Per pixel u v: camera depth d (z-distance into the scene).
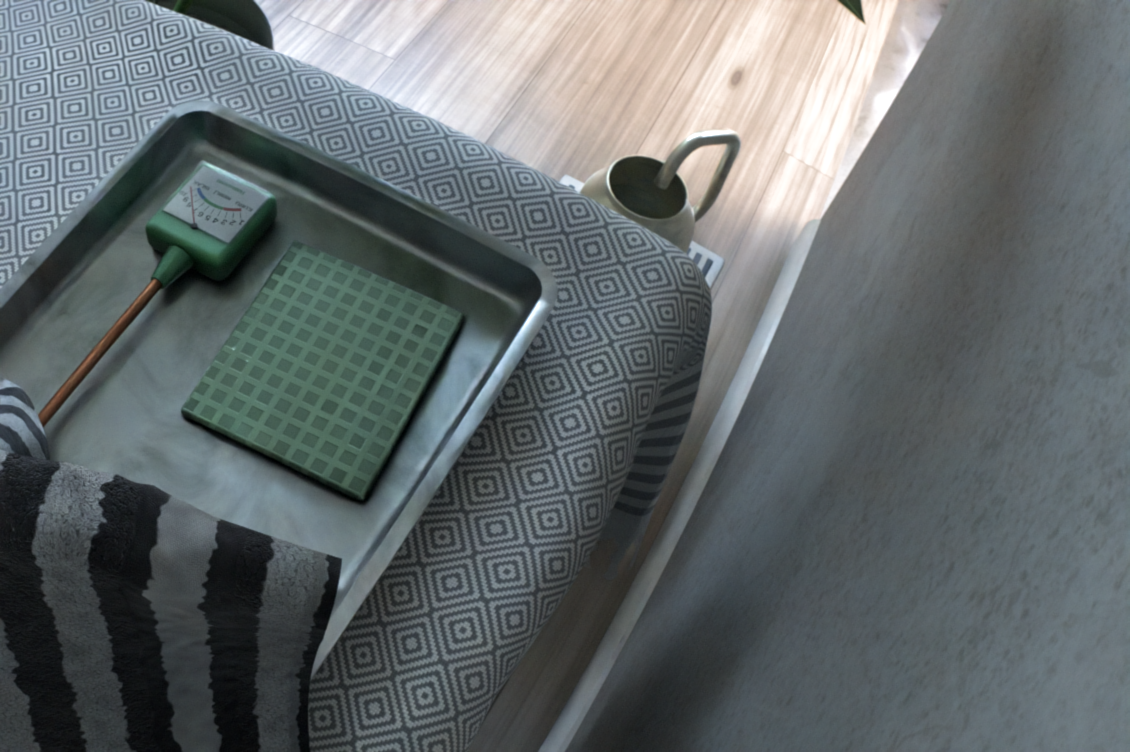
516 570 0.503
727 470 0.977
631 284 0.571
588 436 0.531
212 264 0.572
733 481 0.904
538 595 0.505
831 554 0.470
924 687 0.283
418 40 1.487
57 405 0.547
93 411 0.560
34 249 0.612
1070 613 0.213
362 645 0.500
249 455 0.544
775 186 1.345
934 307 0.490
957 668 0.266
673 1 1.516
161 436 0.551
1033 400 0.301
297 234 0.601
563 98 1.425
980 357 0.379
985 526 0.297
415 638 0.495
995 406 0.337
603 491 0.530
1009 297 0.371
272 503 0.532
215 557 0.326
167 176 0.624
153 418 0.556
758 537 0.667
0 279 0.605
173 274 0.576
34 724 0.397
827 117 1.401
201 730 0.428
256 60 0.665
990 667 0.245
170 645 0.381
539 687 1.078
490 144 1.392
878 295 0.655
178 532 0.328
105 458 0.548
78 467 0.340
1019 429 0.303
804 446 0.669
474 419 0.515
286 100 0.649
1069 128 0.365
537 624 0.509
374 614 0.507
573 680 1.078
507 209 0.600
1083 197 0.321
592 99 1.423
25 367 0.574
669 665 0.727
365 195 0.587
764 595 0.563
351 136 0.631
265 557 0.328
